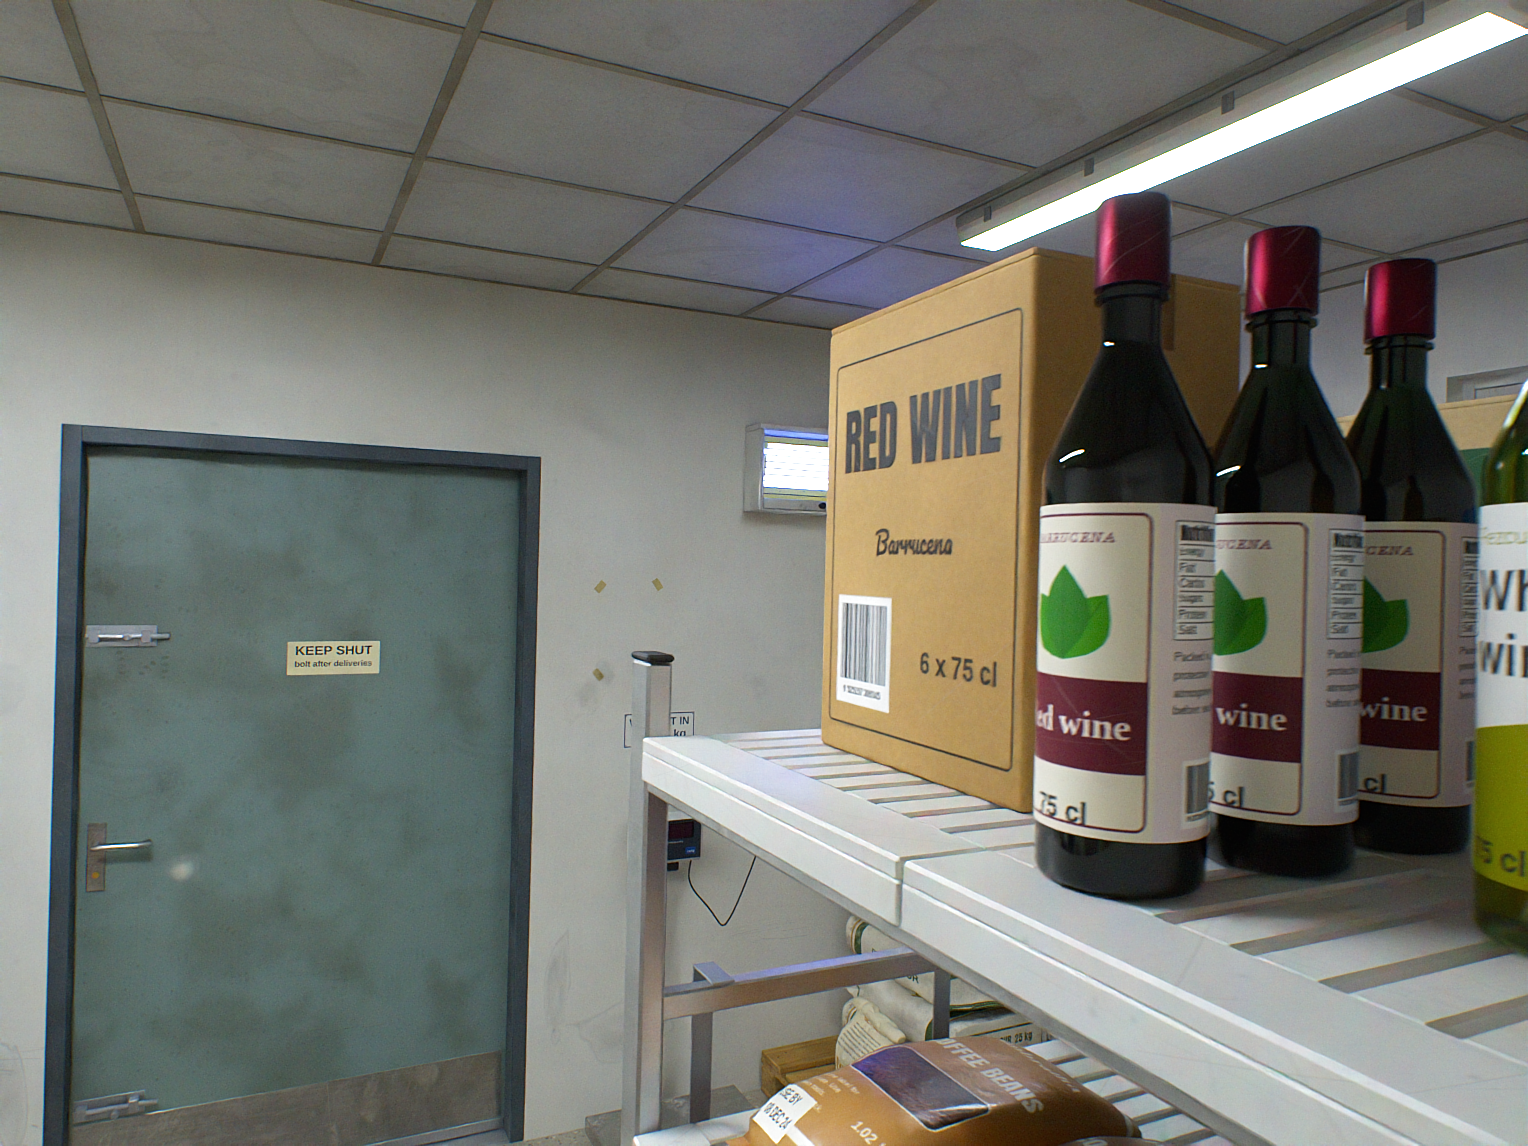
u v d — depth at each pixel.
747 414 3.660
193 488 2.997
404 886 3.261
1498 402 0.772
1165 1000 0.356
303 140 2.187
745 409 3.656
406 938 3.265
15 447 2.727
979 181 2.323
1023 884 0.467
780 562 3.722
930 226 2.626
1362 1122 0.293
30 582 2.744
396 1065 3.255
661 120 2.045
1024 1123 0.749
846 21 1.657
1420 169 2.194
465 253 2.968
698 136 2.117
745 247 2.847
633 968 0.854
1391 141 2.058
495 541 3.377
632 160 2.251
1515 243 2.643
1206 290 0.659
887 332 0.748
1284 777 0.483
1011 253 2.841
